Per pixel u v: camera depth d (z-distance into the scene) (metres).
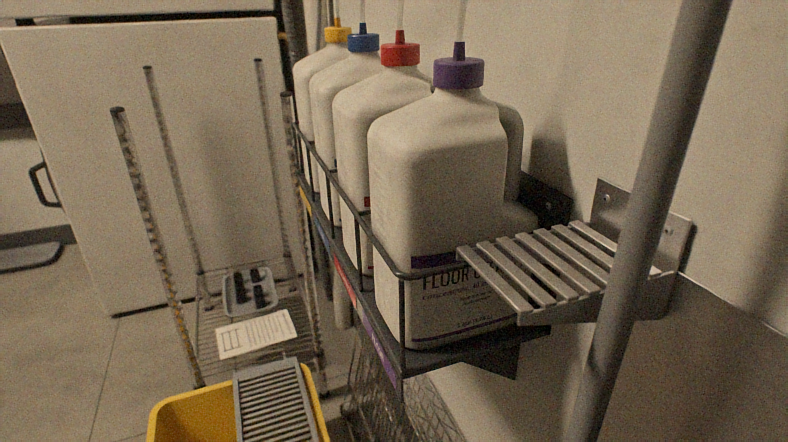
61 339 1.582
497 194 0.429
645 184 0.264
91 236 1.522
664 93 0.245
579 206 0.441
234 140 1.559
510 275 0.342
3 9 1.207
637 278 0.286
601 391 0.327
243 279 1.581
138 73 1.377
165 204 1.565
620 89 0.371
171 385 1.388
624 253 0.284
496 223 0.443
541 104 0.467
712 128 0.307
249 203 1.671
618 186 0.384
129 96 1.394
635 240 0.277
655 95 0.342
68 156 1.402
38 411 1.311
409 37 0.747
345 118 0.529
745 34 0.277
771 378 0.297
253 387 1.053
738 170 0.296
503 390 0.659
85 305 1.752
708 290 0.327
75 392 1.371
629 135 0.371
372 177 0.466
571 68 0.419
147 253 1.613
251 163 1.612
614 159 0.390
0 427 1.265
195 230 1.641
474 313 0.484
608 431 0.456
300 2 1.541
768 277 0.290
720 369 0.329
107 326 1.639
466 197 0.417
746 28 0.276
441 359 0.477
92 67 1.330
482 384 0.723
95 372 1.442
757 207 0.289
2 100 1.865
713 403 0.340
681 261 0.347
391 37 0.822
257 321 1.408
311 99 0.706
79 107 1.359
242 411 0.994
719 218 0.313
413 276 0.417
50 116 1.343
